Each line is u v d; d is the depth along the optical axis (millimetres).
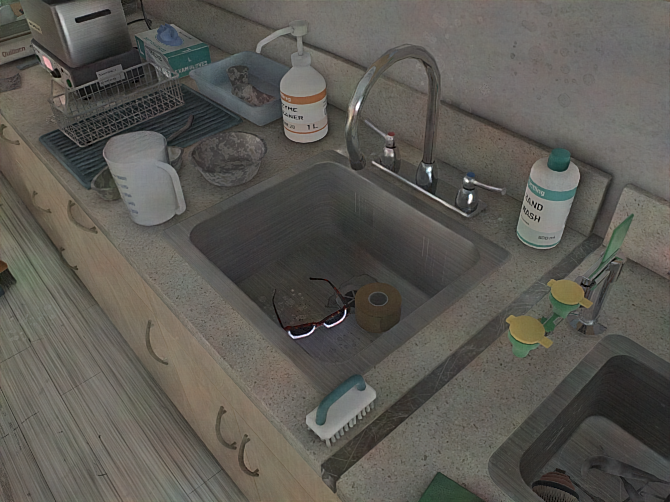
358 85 822
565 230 979
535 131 965
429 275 1087
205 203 1069
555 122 926
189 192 1098
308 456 684
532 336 596
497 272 904
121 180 946
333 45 1273
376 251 1192
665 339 790
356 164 896
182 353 1153
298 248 1243
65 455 1657
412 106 1143
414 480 648
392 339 804
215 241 1069
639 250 894
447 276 1046
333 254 1228
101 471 1617
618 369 790
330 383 750
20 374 1887
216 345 808
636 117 814
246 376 766
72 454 1659
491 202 1045
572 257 923
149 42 1539
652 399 773
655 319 819
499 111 1005
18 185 2315
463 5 954
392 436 692
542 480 733
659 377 750
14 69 1603
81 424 1737
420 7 1028
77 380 1864
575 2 802
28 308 2123
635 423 814
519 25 891
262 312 851
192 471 1612
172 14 1779
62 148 1234
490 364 769
